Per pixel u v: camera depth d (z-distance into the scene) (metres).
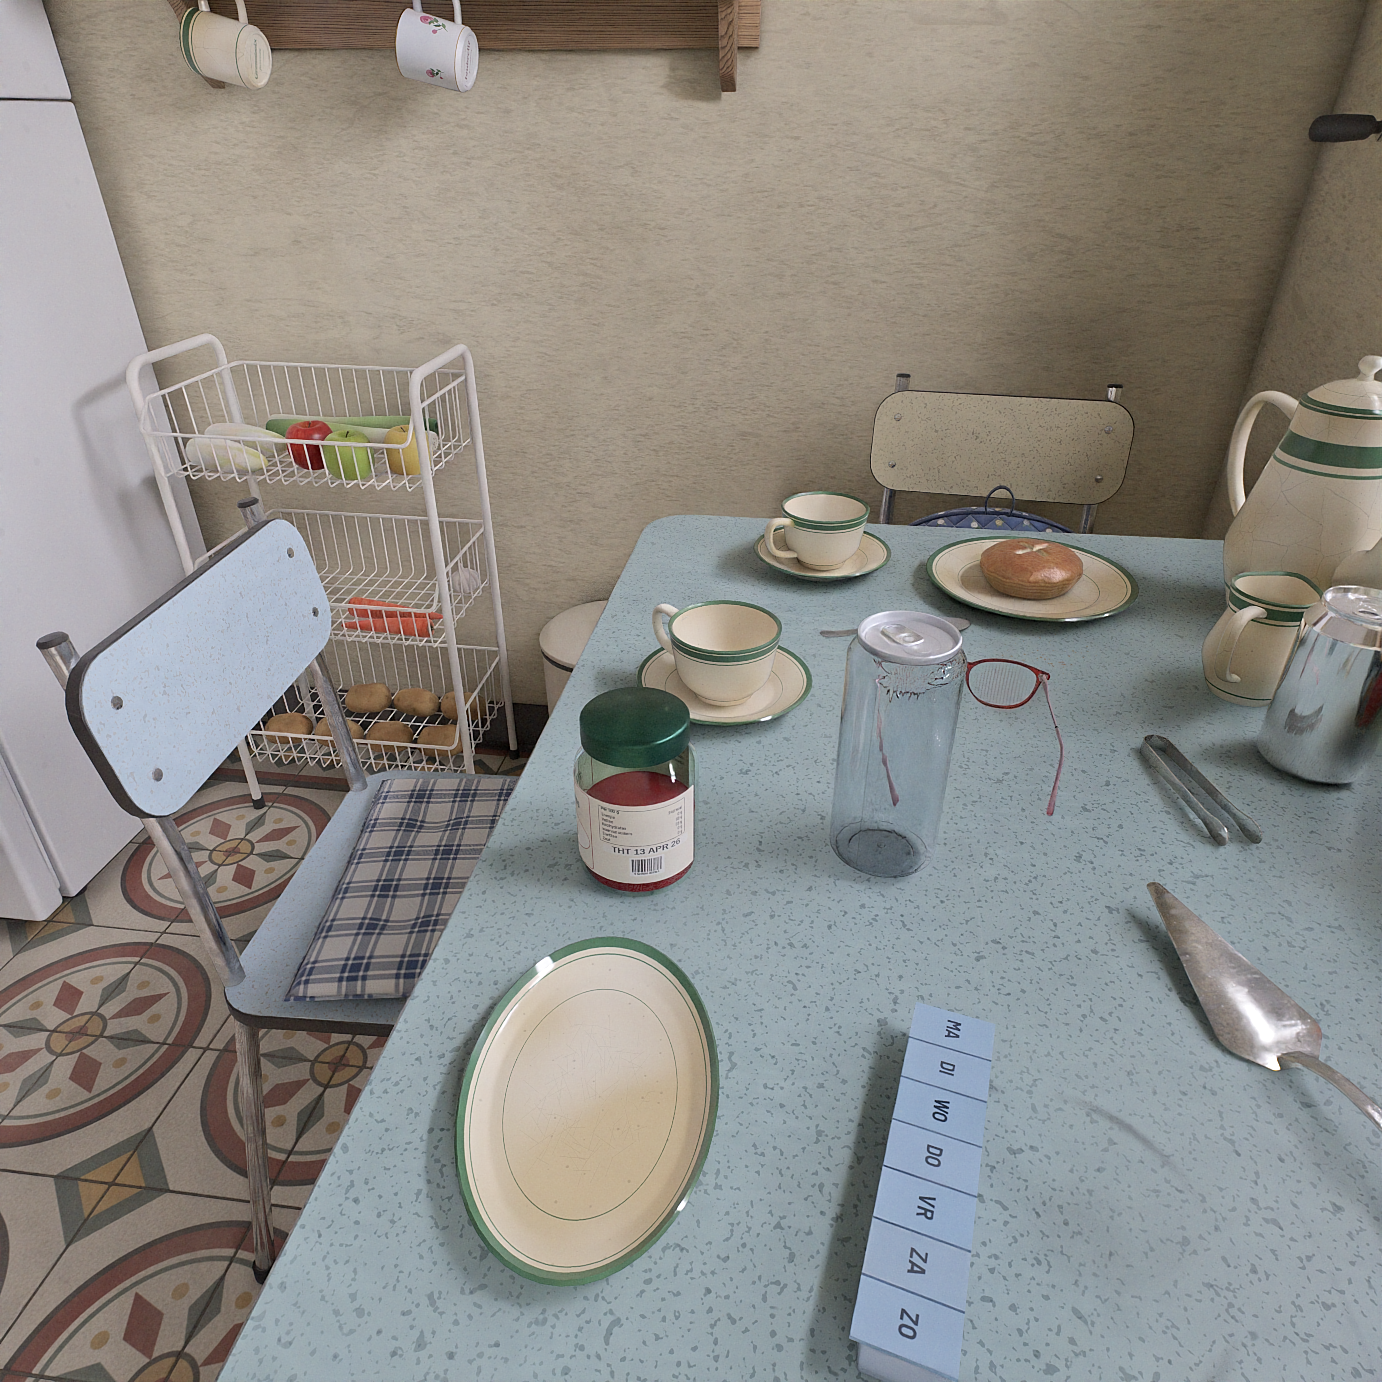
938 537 1.053
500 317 1.603
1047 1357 0.364
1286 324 1.381
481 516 1.795
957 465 1.461
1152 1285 0.386
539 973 0.504
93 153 1.569
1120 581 0.918
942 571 0.942
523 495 1.761
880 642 0.525
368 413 1.724
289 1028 0.880
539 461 1.722
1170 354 1.486
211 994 1.474
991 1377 0.358
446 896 0.961
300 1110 1.303
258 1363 0.363
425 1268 0.391
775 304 1.530
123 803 0.764
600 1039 0.476
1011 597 0.908
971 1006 0.502
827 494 0.988
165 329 1.700
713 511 1.722
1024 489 1.450
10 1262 1.142
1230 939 0.544
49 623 1.509
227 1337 1.070
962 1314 0.356
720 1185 0.419
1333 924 0.554
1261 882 0.583
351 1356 0.364
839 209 1.449
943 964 0.526
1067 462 1.423
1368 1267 0.393
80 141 1.511
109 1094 1.328
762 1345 0.366
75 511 1.544
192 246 1.620
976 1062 0.447
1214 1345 0.368
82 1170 1.236
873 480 1.651
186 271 1.643
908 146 1.396
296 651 1.004
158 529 1.735
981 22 1.313
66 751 1.562
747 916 0.557
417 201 1.531
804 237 1.475
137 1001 1.464
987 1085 0.437
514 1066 0.463
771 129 1.410
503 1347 0.366
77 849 1.602
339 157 1.515
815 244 1.478
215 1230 1.168
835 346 1.549
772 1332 0.370
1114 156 1.368
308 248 1.593
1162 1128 0.444
